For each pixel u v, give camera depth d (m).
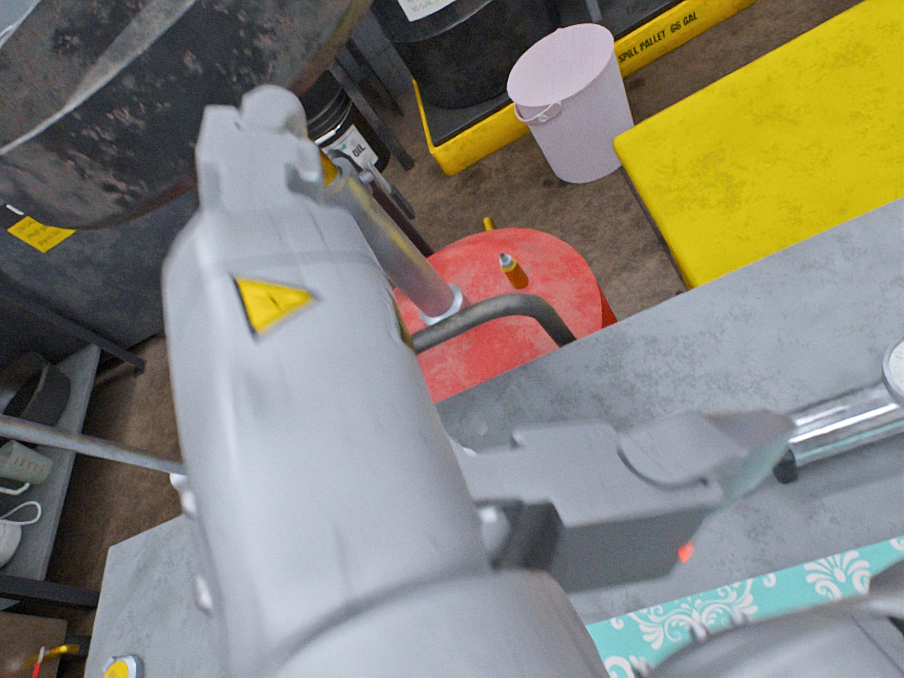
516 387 0.592
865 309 0.472
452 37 1.917
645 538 0.115
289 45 0.369
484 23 1.894
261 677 0.070
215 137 0.141
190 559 0.693
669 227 0.829
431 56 1.994
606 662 0.438
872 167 0.730
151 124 0.361
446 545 0.082
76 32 0.611
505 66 2.015
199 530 0.088
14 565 2.003
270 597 0.075
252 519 0.079
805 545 0.416
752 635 0.080
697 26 1.955
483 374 0.776
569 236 1.830
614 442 0.128
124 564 0.743
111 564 0.755
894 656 0.078
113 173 0.381
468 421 0.600
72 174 0.381
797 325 0.491
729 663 0.077
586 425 0.131
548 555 0.112
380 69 2.613
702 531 0.451
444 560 0.082
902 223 0.491
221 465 0.082
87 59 0.623
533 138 2.132
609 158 1.828
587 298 0.810
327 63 0.398
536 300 0.569
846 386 0.452
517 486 0.109
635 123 1.927
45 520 2.044
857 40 0.830
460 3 1.833
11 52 0.569
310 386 0.086
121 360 2.768
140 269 2.331
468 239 0.960
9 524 2.040
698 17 1.932
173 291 0.106
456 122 2.143
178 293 0.103
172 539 0.724
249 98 0.167
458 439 0.595
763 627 0.089
